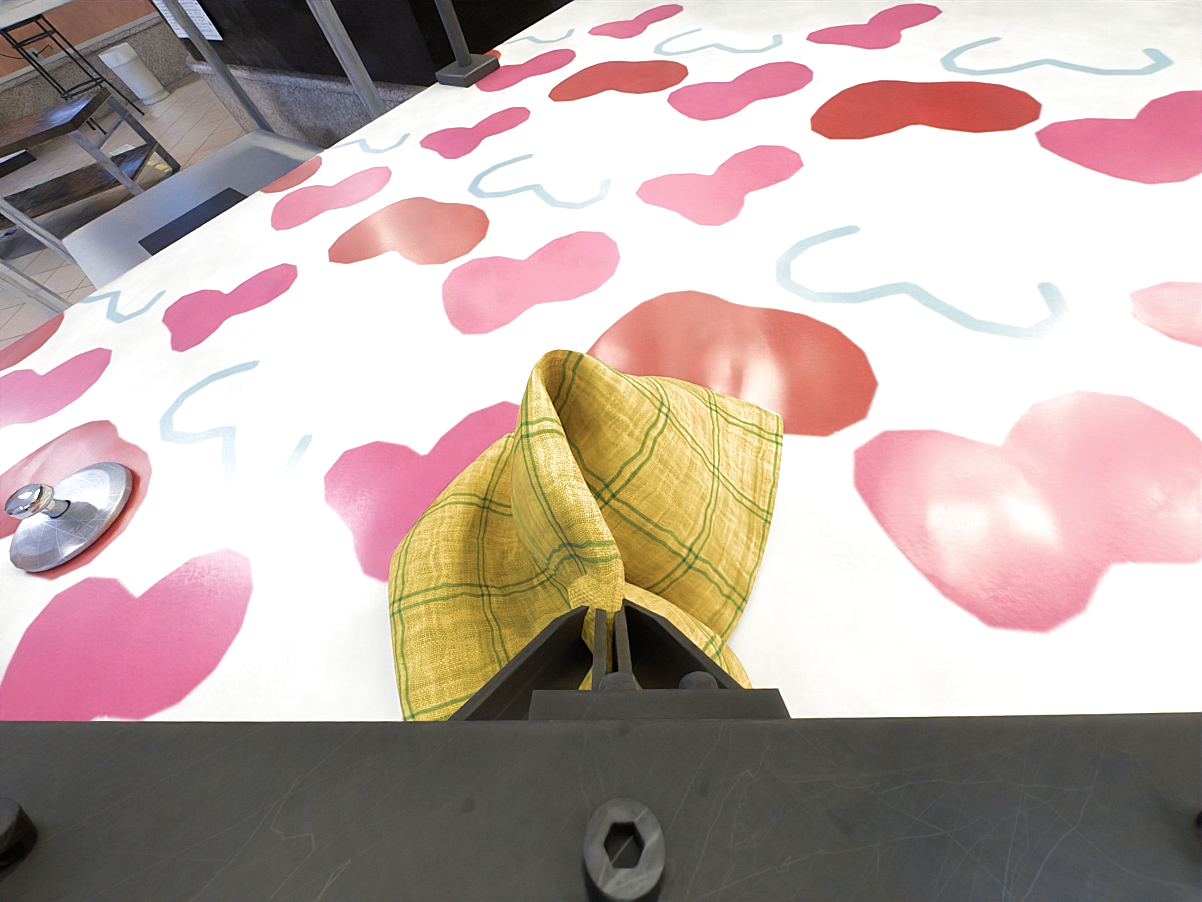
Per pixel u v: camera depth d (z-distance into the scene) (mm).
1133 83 282
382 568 191
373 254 338
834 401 195
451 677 138
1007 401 180
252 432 253
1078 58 309
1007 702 129
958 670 136
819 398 197
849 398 194
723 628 150
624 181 329
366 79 1303
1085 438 166
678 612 124
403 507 206
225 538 215
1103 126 264
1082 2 353
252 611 191
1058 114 278
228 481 236
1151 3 333
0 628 211
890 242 243
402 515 204
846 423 188
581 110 412
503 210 338
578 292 268
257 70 2020
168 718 172
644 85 417
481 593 160
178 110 3576
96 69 3828
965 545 154
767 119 340
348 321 296
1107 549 146
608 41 503
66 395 311
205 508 228
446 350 261
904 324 211
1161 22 316
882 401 191
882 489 170
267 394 270
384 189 397
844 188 276
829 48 389
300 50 1726
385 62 1468
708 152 329
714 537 145
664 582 138
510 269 294
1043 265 215
